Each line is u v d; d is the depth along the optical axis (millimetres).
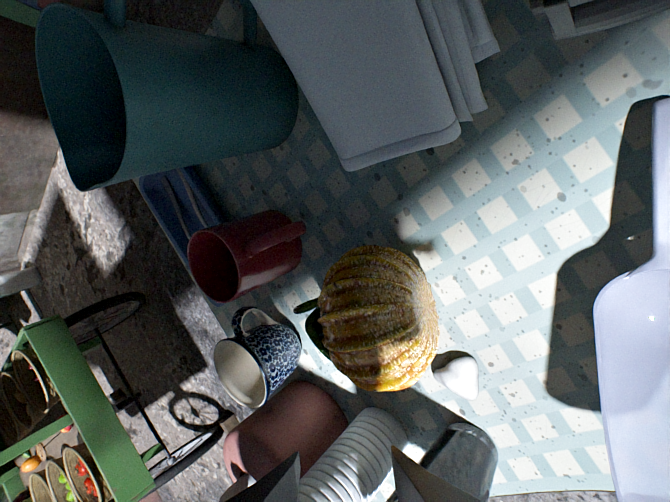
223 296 445
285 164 458
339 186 425
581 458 358
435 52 285
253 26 370
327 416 500
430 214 375
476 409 406
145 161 310
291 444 455
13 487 2244
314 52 280
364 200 412
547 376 355
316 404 505
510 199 332
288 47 279
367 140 321
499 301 362
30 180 2484
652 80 262
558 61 287
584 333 328
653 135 250
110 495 1481
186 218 588
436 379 408
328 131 322
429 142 310
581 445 355
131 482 1426
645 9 173
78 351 1516
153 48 293
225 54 350
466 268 370
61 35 317
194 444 2221
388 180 390
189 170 539
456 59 291
